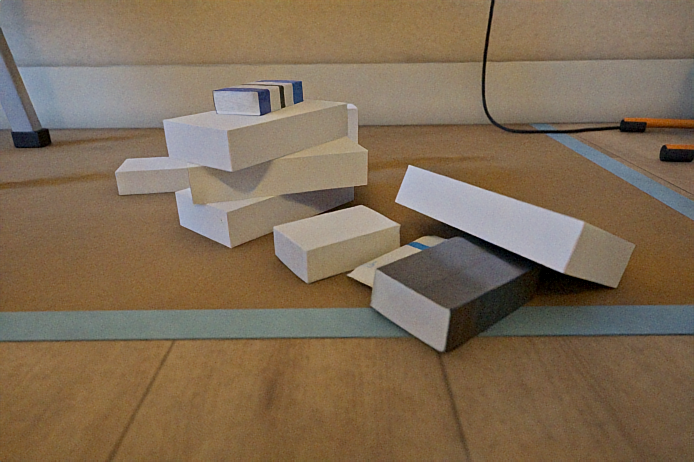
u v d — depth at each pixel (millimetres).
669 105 1041
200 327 371
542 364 329
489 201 415
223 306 398
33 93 1031
